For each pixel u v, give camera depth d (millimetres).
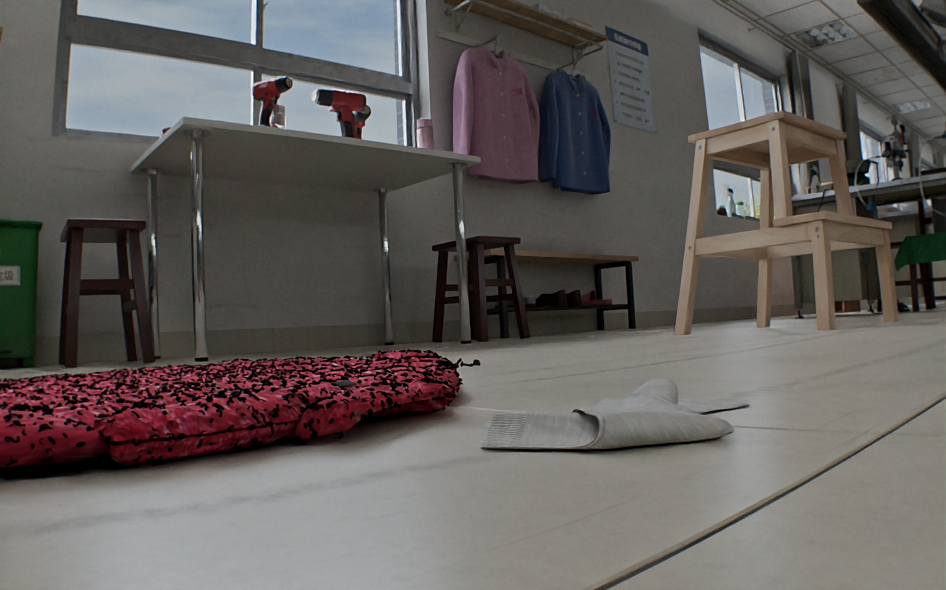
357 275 3149
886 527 188
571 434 376
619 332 3240
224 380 628
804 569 165
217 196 2731
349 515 253
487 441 384
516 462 341
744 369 781
